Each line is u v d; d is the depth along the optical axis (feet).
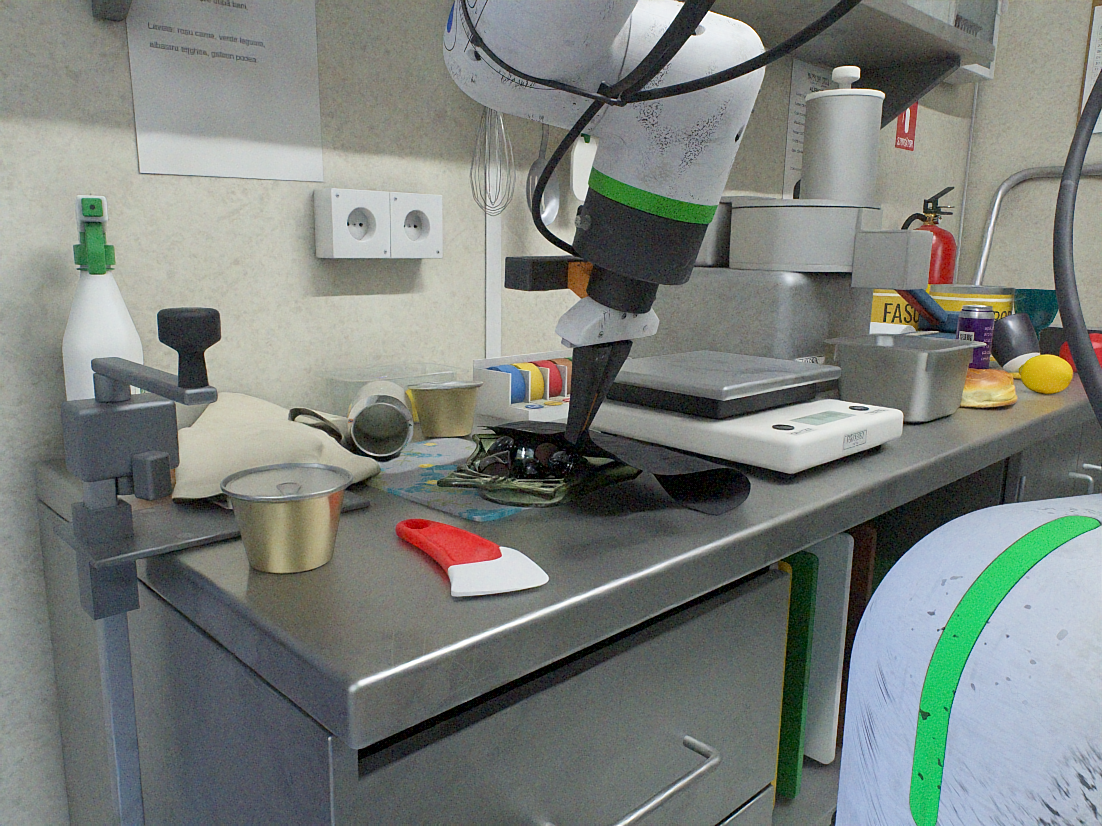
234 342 3.209
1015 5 7.252
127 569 2.046
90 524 1.972
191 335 1.585
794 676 3.197
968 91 7.463
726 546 2.158
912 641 0.604
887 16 4.519
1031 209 7.356
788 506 2.442
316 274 3.401
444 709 1.570
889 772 0.623
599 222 2.145
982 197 7.625
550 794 1.945
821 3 4.301
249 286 3.217
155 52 2.864
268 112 3.164
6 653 2.828
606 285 2.249
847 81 3.809
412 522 2.164
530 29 1.681
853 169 3.753
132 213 2.894
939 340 3.920
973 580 0.584
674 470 2.400
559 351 4.042
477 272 3.967
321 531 1.890
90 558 1.909
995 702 0.537
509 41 1.739
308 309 3.400
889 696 0.621
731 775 2.517
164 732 2.150
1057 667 0.518
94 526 1.979
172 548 1.999
